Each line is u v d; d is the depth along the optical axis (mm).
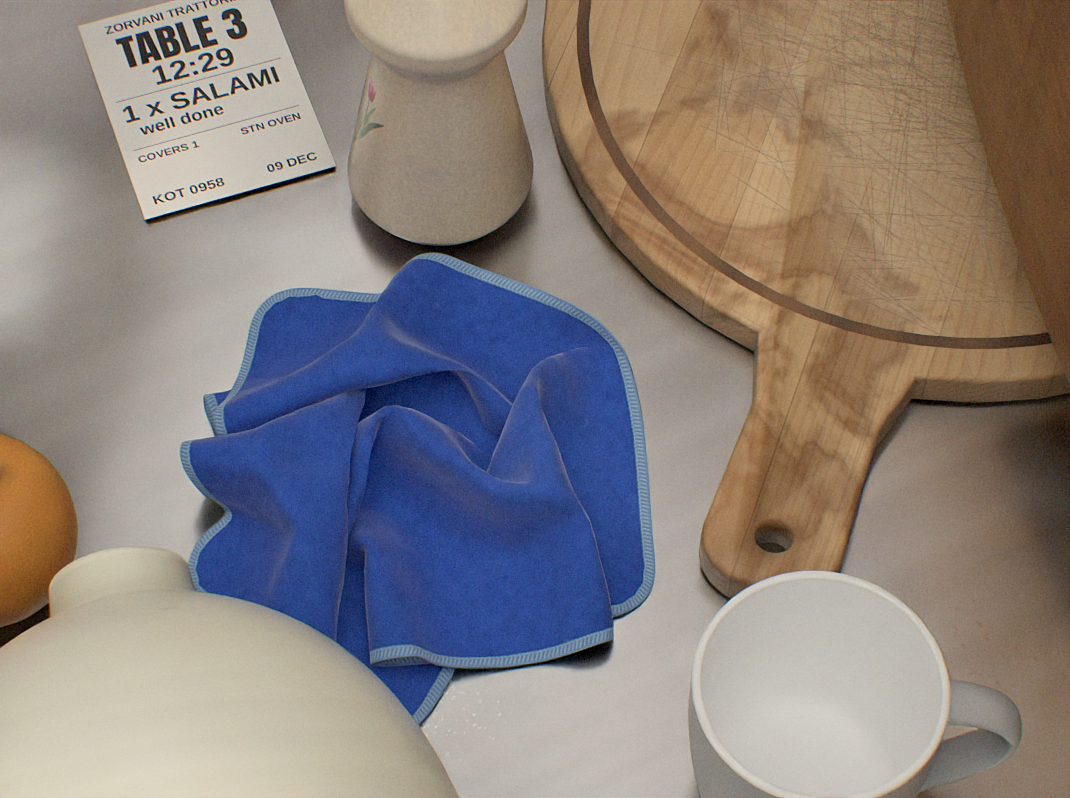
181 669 788
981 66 1043
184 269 1084
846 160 1093
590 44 1123
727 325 1060
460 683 989
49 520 963
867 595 921
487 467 1030
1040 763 974
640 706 984
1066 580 1013
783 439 1023
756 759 965
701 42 1124
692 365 1062
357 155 1072
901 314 1054
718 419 1049
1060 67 945
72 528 977
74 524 980
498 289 1060
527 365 1060
